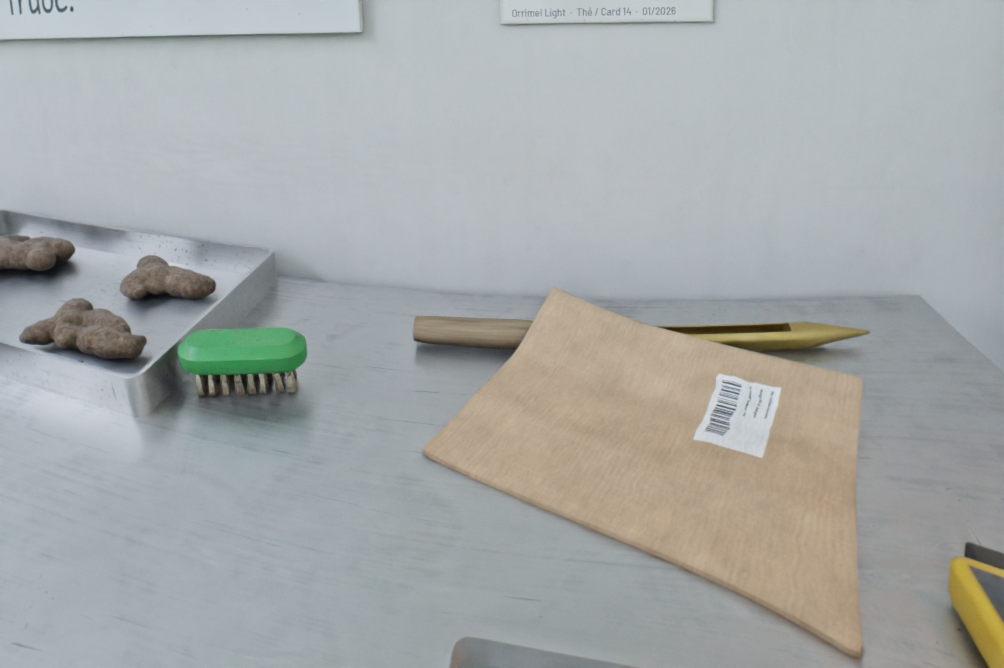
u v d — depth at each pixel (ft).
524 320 1.808
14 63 2.622
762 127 1.933
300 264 2.386
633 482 1.196
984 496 1.063
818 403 1.319
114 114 2.509
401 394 1.608
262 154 2.362
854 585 0.902
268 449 1.379
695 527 1.054
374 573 1.020
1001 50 1.709
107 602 0.940
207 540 1.087
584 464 1.271
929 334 1.587
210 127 2.402
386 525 1.142
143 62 2.441
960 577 0.856
